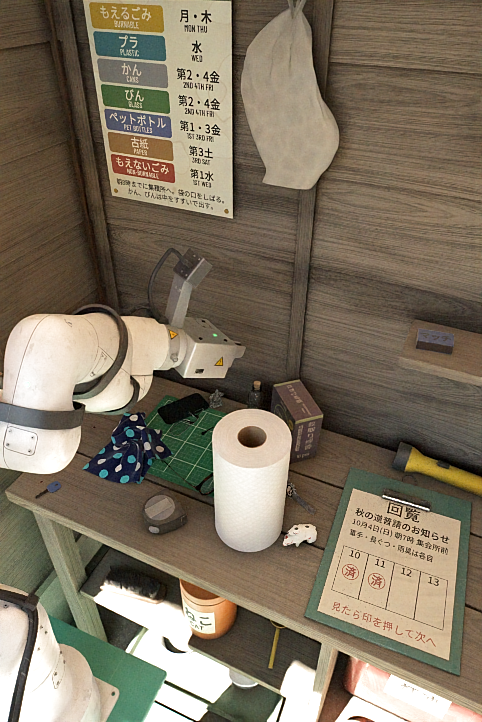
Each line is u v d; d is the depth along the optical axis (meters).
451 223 0.827
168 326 0.779
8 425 0.514
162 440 1.127
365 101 0.781
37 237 1.018
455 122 0.747
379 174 0.827
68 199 1.070
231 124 0.874
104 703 0.697
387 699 1.300
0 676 0.514
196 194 0.978
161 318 0.777
